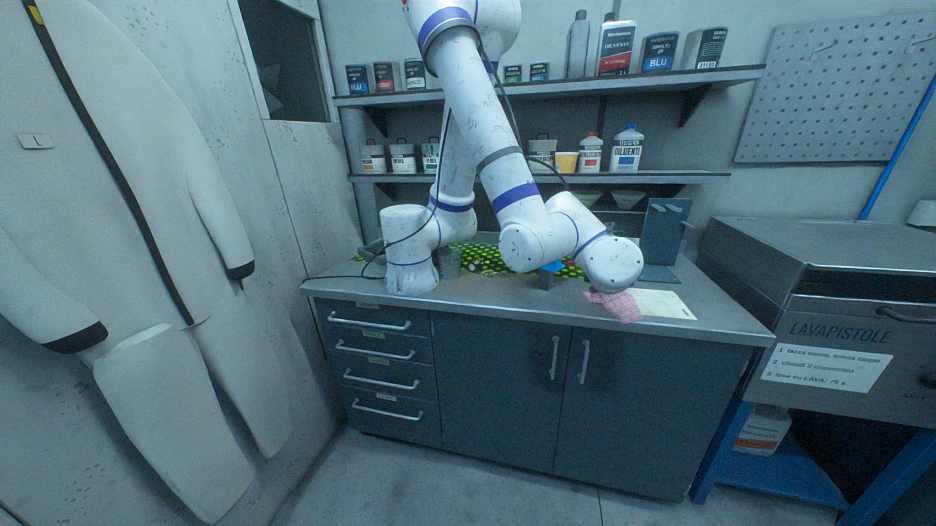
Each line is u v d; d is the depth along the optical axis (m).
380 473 1.328
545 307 0.900
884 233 0.933
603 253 0.553
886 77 0.922
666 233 1.097
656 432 0.989
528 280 1.072
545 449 1.155
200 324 0.805
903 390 0.806
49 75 0.525
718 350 0.820
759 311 0.887
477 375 1.081
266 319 1.087
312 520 1.170
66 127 0.550
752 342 0.763
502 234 0.565
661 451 1.018
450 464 1.356
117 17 0.664
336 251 1.437
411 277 0.978
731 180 1.142
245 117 0.961
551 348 0.953
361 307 1.082
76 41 0.554
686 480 1.044
